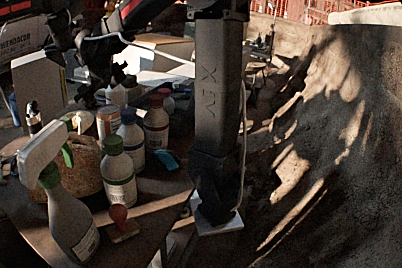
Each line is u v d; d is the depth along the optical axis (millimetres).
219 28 232
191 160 340
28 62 1082
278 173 1404
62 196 233
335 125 1205
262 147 1981
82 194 381
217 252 1113
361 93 915
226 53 245
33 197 329
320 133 1341
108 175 349
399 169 474
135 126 448
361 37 949
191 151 332
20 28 2816
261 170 1523
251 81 2930
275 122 2325
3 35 2450
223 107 278
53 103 1398
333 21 2724
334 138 1156
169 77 1079
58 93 1400
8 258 662
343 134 1081
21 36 2944
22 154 171
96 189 398
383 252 356
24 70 1081
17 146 499
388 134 608
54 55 509
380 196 548
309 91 2029
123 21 308
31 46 3340
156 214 403
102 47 358
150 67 2032
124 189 372
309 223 827
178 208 422
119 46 383
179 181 487
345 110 1146
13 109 1771
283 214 1079
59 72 1344
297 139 1464
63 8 400
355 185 721
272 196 1309
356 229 544
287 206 1127
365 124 838
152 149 548
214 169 320
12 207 325
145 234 360
